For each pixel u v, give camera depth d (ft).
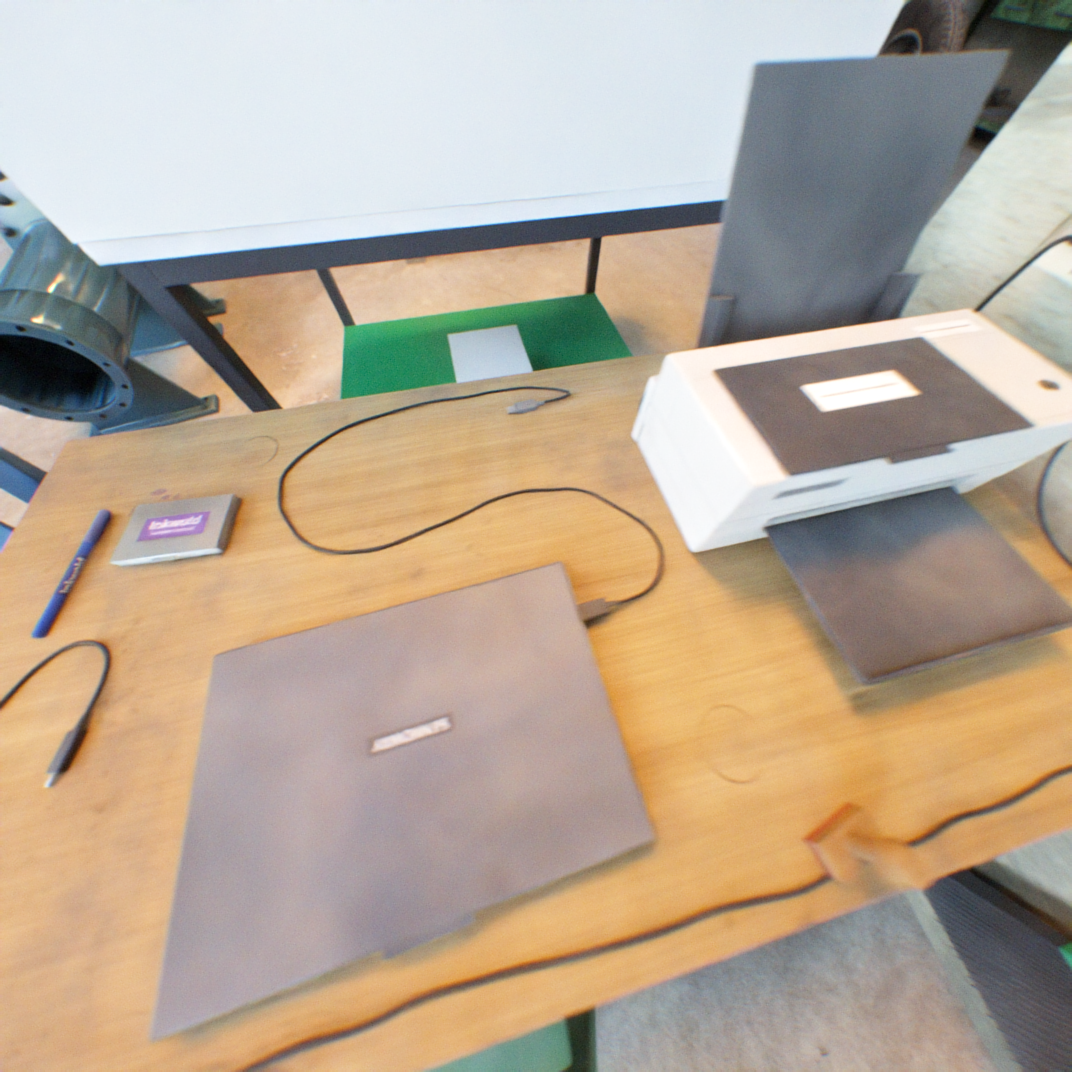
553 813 0.867
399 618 1.105
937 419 1.011
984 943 1.952
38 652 1.132
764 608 1.214
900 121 1.047
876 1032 2.292
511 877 0.810
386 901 0.789
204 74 1.260
